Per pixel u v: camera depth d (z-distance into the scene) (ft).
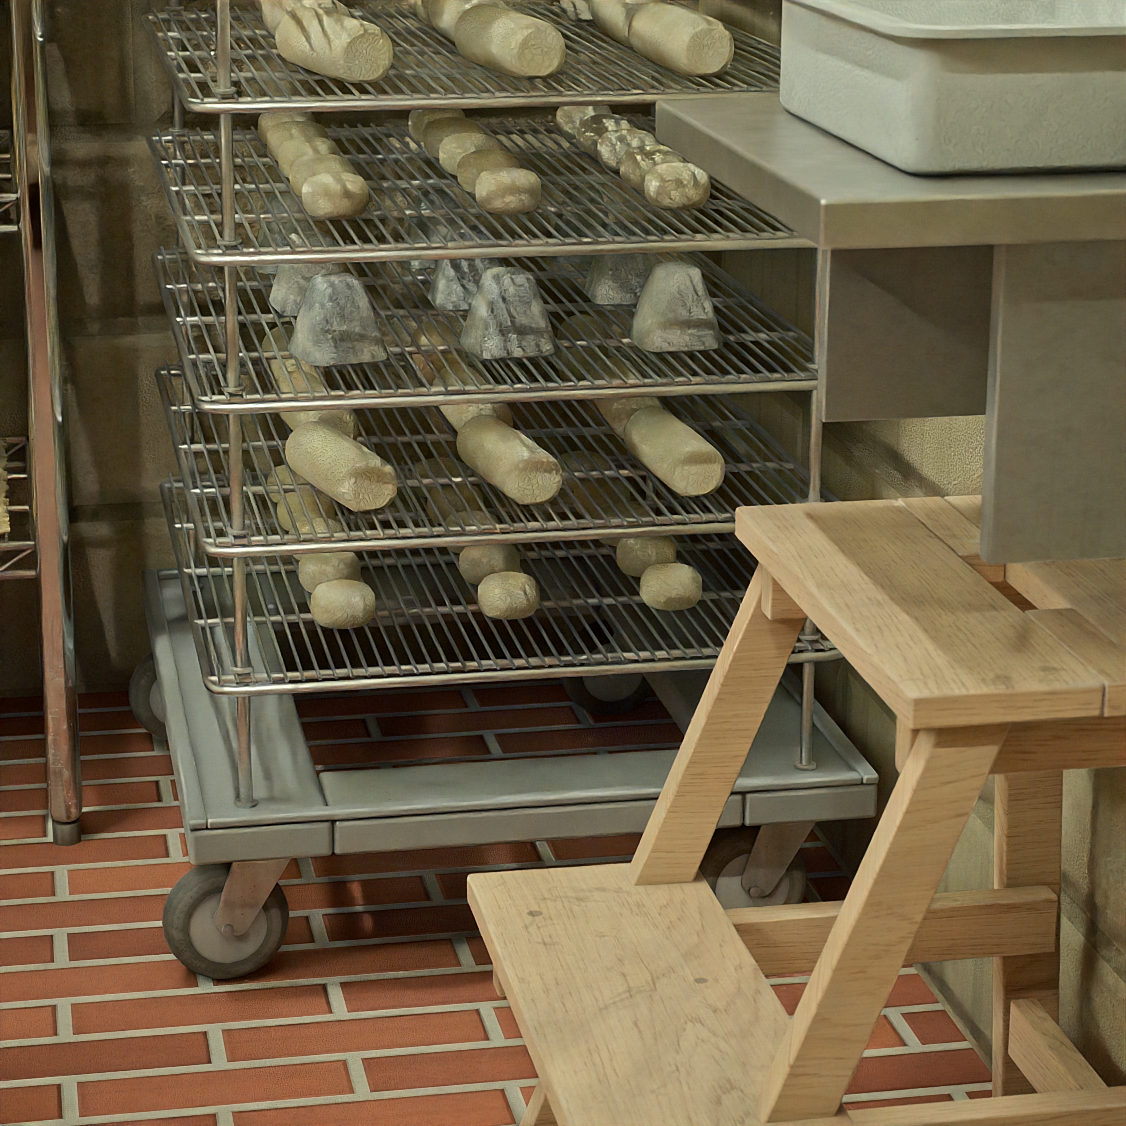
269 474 8.638
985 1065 6.983
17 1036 7.111
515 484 7.265
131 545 9.442
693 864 5.981
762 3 8.510
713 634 8.609
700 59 7.043
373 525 9.582
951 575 5.412
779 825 7.553
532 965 5.593
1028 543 4.798
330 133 8.691
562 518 9.703
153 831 8.397
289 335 8.573
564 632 9.824
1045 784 6.085
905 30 4.597
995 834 6.163
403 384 9.462
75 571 9.431
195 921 7.335
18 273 9.114
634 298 7.948
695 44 7.029
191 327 9.271
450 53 7.755
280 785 7.401
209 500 9.449
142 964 7.518
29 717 9.328
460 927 7.752
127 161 9.078
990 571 5.575
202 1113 6.730
